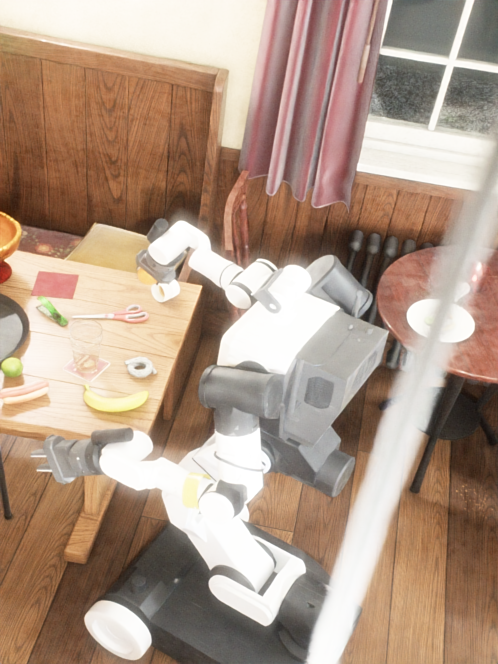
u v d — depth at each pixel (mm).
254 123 3193
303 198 3289
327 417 2133
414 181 3324
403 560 3287
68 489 3357
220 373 2020
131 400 2654
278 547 3071
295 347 2094
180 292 3055
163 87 3198
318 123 3088
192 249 3345
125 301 2998
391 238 3445
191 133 3299
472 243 192
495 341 3036
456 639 3099
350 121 3105
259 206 3515
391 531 3367
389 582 3219
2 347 2794
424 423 3465
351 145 3162
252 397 1972
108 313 2951
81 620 3012
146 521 3293
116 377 2760
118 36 3152
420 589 3213
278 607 2771
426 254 3327
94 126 3347
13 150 3477
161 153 3375
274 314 2094
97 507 3202
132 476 2183
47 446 2309
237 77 3177
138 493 3373
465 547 3353
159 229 2595
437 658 3045
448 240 3482
